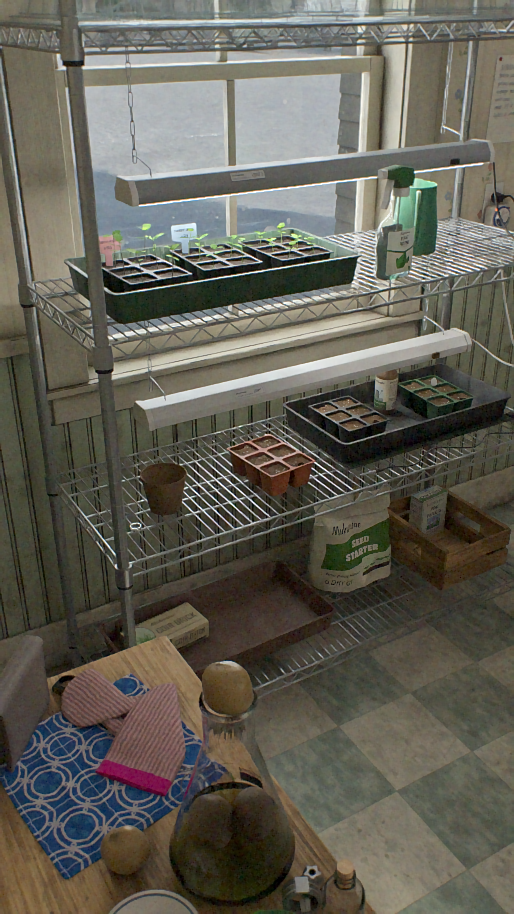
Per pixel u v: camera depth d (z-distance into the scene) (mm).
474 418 2208
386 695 2234
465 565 2366
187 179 1626
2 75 1615
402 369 2568
